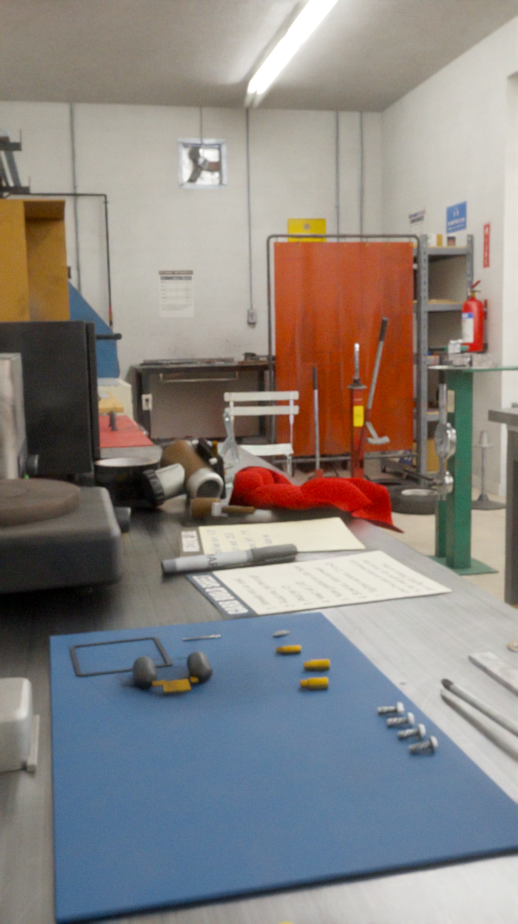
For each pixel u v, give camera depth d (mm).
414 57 6480
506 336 6061
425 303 6386
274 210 7982
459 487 4238
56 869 375
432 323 7187
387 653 627
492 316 6186
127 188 7697
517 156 5919
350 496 1102
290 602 748
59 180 7574
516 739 491
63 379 1384
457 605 734
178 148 7740
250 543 965
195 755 474
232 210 7905
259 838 395
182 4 5353
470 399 4194
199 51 6239
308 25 5598
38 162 7522
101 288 7755
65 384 1385
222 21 5656
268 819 410
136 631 677
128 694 557
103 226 7695
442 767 455
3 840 403
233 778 449
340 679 574
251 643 645
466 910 347
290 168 7965
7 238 3261
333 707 531
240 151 7857
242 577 829
